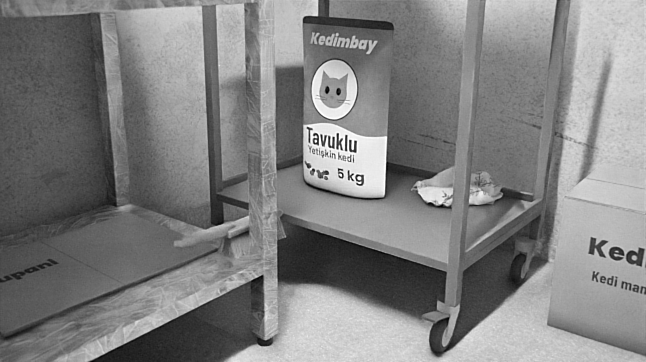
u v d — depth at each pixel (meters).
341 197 1.691
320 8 1.909
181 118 1.800
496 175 1.868
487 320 1.518
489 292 1.646
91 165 1.610
